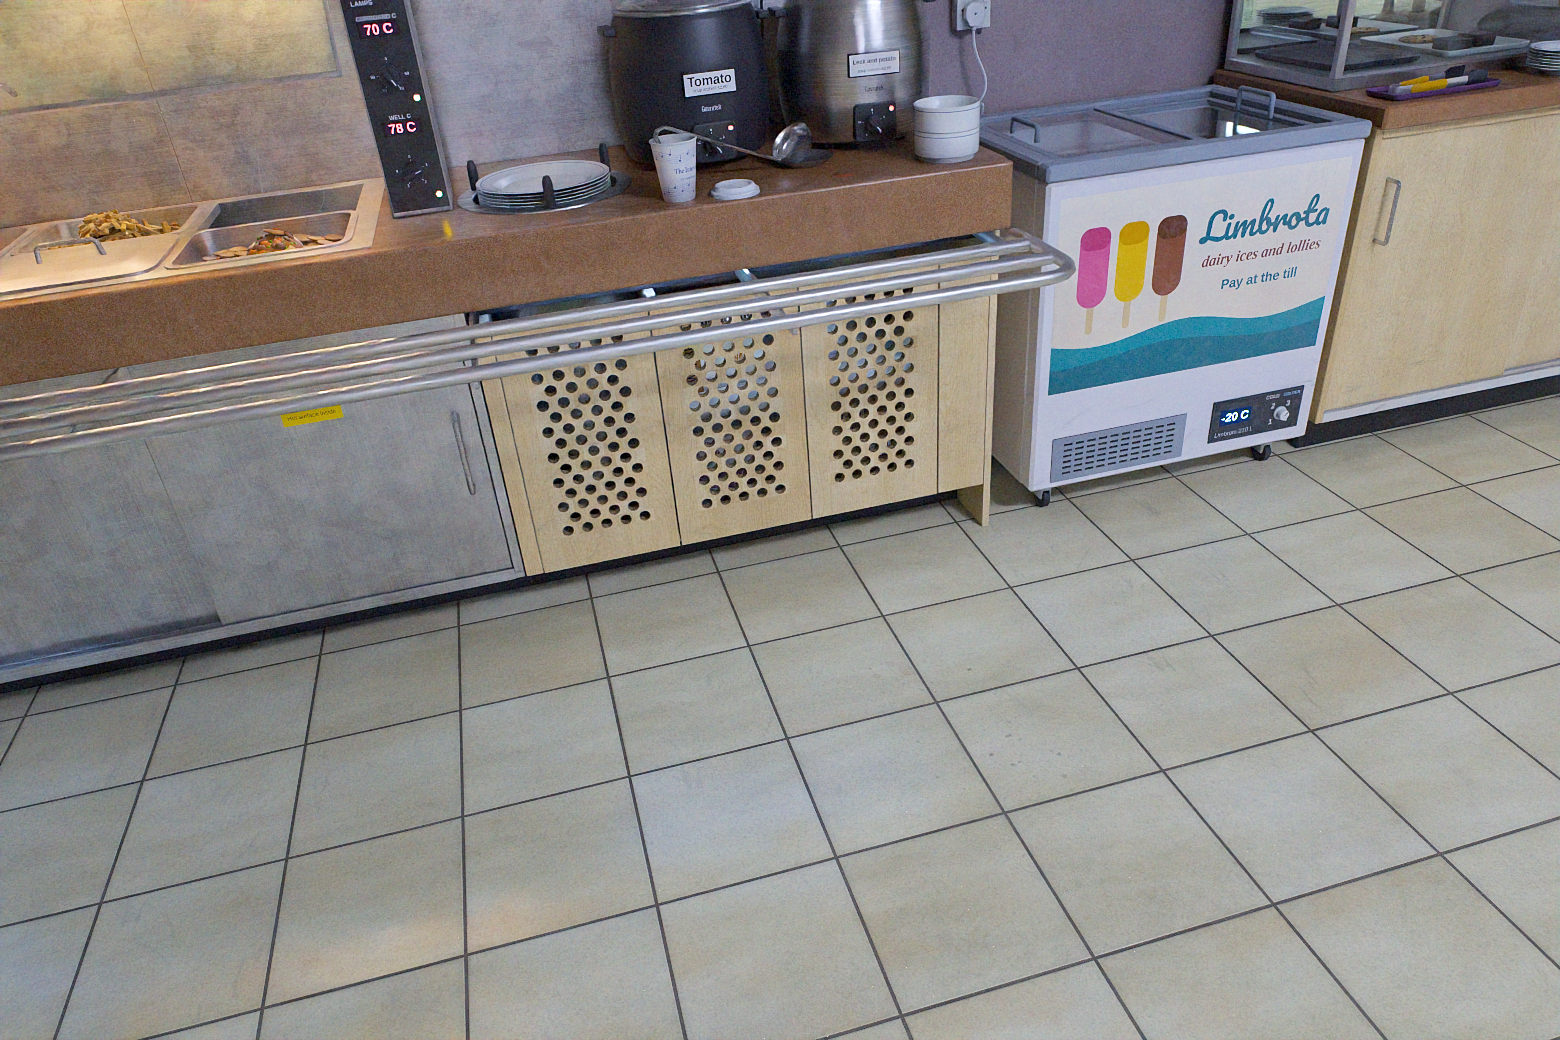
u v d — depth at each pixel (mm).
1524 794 1750
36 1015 1598
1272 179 2282
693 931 1643
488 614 2417
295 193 2319
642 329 1797
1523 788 1761
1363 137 2290
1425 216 2475
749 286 1910
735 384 2223
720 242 2021
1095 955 1555
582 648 2282
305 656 2331
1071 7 2625
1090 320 2337
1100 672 2091
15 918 1761
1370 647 2094
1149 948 1558
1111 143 2690
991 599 2324
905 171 2084
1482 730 1880
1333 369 2629
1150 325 2384
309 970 1633
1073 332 2341
